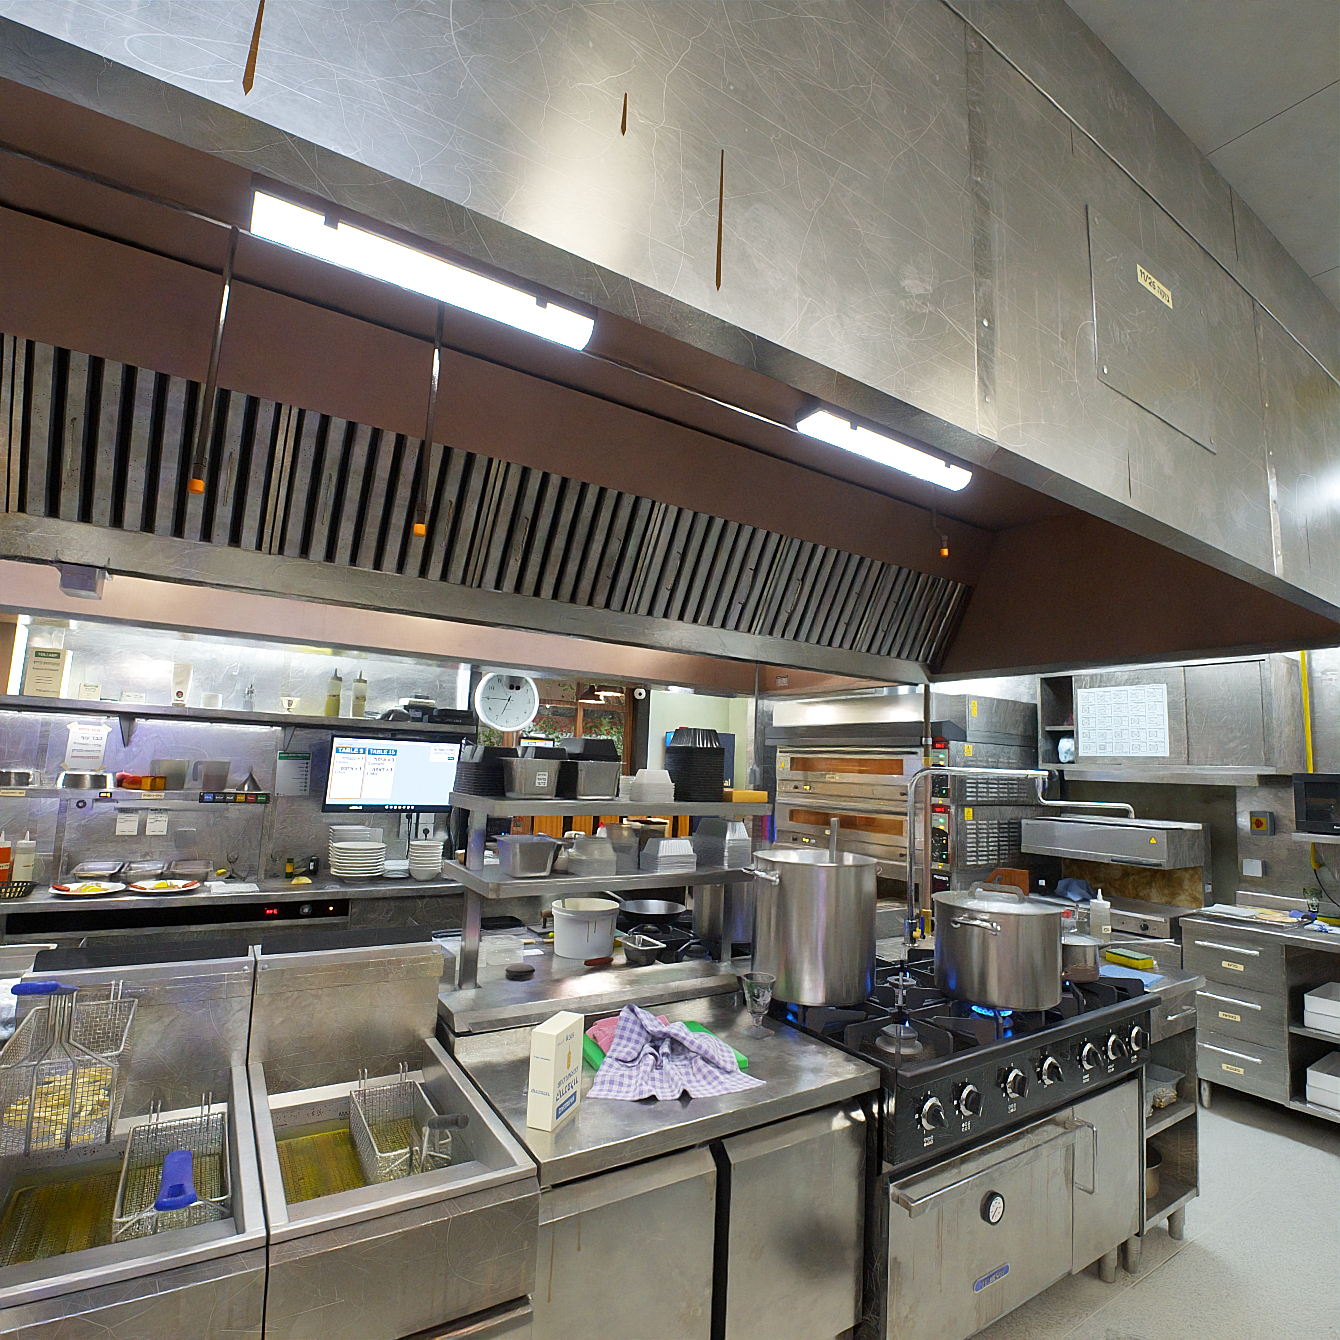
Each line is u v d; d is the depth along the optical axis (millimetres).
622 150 598
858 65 782
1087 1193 2028
